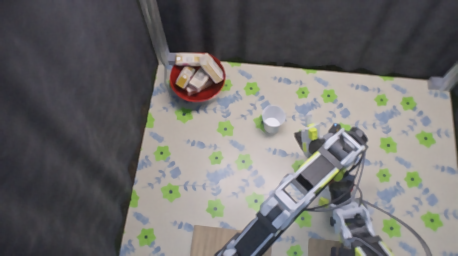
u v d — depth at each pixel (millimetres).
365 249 1024
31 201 800
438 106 1529
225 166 1447
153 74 2580
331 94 1553
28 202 789
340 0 1257
